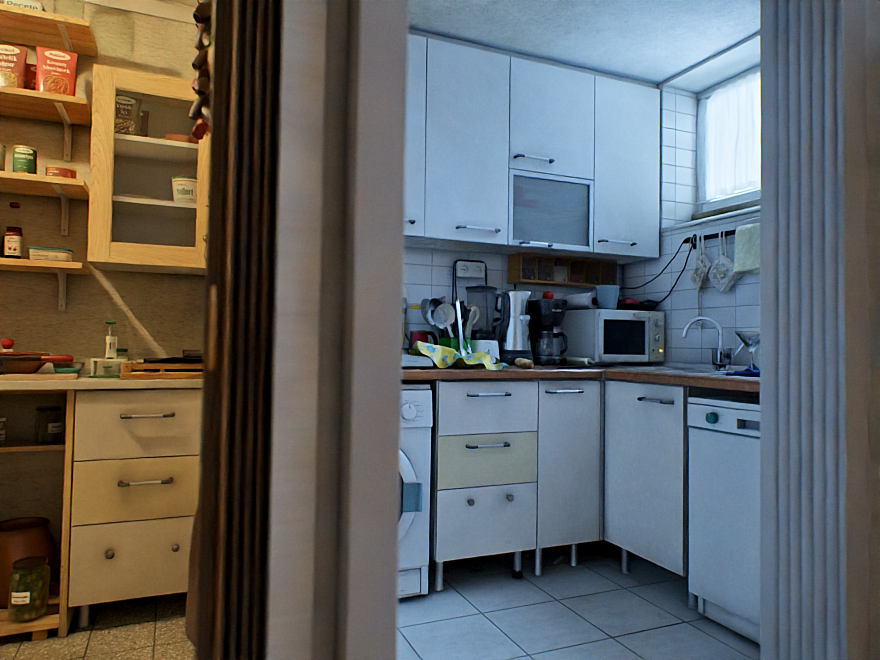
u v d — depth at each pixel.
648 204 3.263
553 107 3.043
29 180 2.196
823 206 1.484
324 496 1.021
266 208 1.005
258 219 1.056
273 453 0.979
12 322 2.401
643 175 3.254
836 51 1.467
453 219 2.816
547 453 2.659
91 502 2.106
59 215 2.471
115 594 2.128
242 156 1.012
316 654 1.010
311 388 1.005
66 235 2.479
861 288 1.449
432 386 2.526
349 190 1.016
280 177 0.993
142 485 2.168
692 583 2.270
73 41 2.395
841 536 1.418
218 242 1.021
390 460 0.987
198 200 2.383
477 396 2.496
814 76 1.510
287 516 0.985
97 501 2.113
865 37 1.476
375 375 0.980
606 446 2.762
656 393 2.485
